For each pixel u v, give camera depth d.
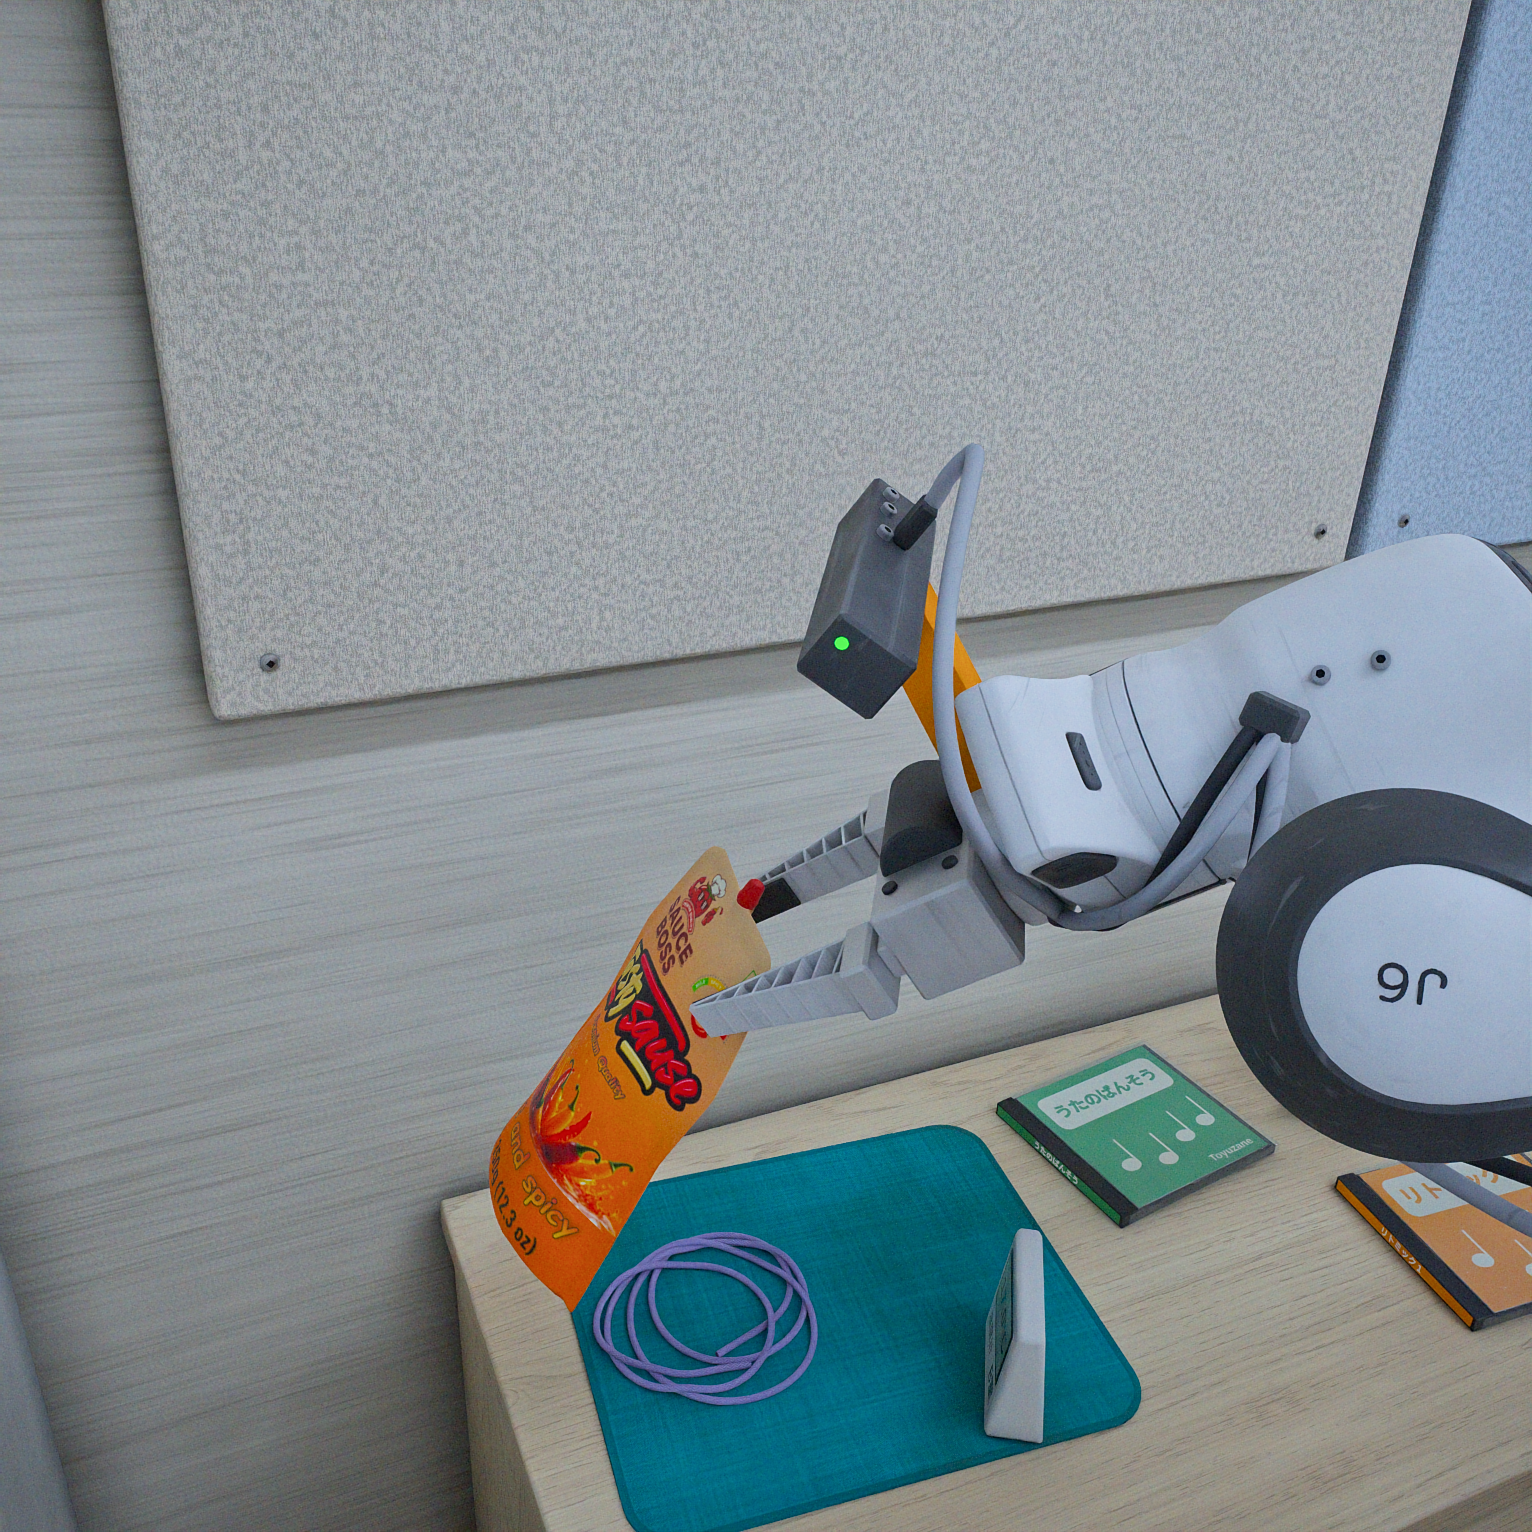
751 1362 0.827
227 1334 0.924
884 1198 0.944
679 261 0.709
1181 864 0.463
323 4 0.603
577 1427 0.788
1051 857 0.460
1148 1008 1.149
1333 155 0.834
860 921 0.986
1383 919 0.377
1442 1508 0.764
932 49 0.714
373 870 0.822
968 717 0.478
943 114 0.730
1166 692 0.496
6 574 0.678
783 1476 0.763
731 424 0.758
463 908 0.856
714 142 0.691
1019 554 0.868
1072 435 0.846
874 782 0.939
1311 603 0.479
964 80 0.727
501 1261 0.889
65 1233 0.844
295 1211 0.903
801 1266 0.891
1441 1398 0.824
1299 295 0.867
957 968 0.527
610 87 0.662
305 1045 0.854
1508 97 0.865
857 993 0.524
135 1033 0.807
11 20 0.588
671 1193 0.942
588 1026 0.654
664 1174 0.960
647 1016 0.617
